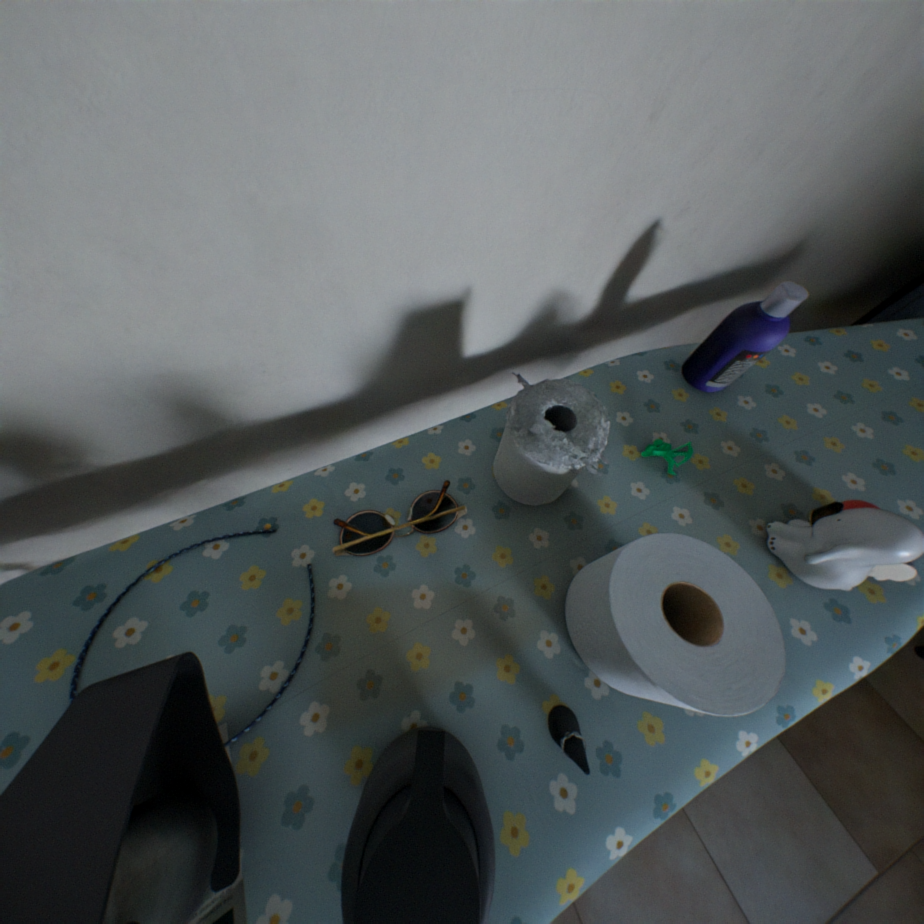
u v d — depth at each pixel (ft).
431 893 0.614
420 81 0.895
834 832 3.482
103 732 0.789
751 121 1.445
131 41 0.706
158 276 0.979
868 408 1.722
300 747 1.051
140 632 1.143
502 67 0.947
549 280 1.608
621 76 1.096
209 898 0.940
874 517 1.153
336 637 1.163
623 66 1.079
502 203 1.218
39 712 1.062
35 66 0.695
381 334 1.429
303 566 1.246
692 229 1.784
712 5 1.079
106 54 0.707
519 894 0.975
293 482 1.380
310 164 0.921
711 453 1.566
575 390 1.186
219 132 0.822
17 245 0.850
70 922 0.592
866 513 1.170
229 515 1.306
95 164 0.796
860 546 1.146
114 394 1.191
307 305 1.201
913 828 3.558
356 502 1.355
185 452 1.508
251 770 1.028
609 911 3.140
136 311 1.025
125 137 0.782
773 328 1.414
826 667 1.252
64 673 1.097
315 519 1.317
